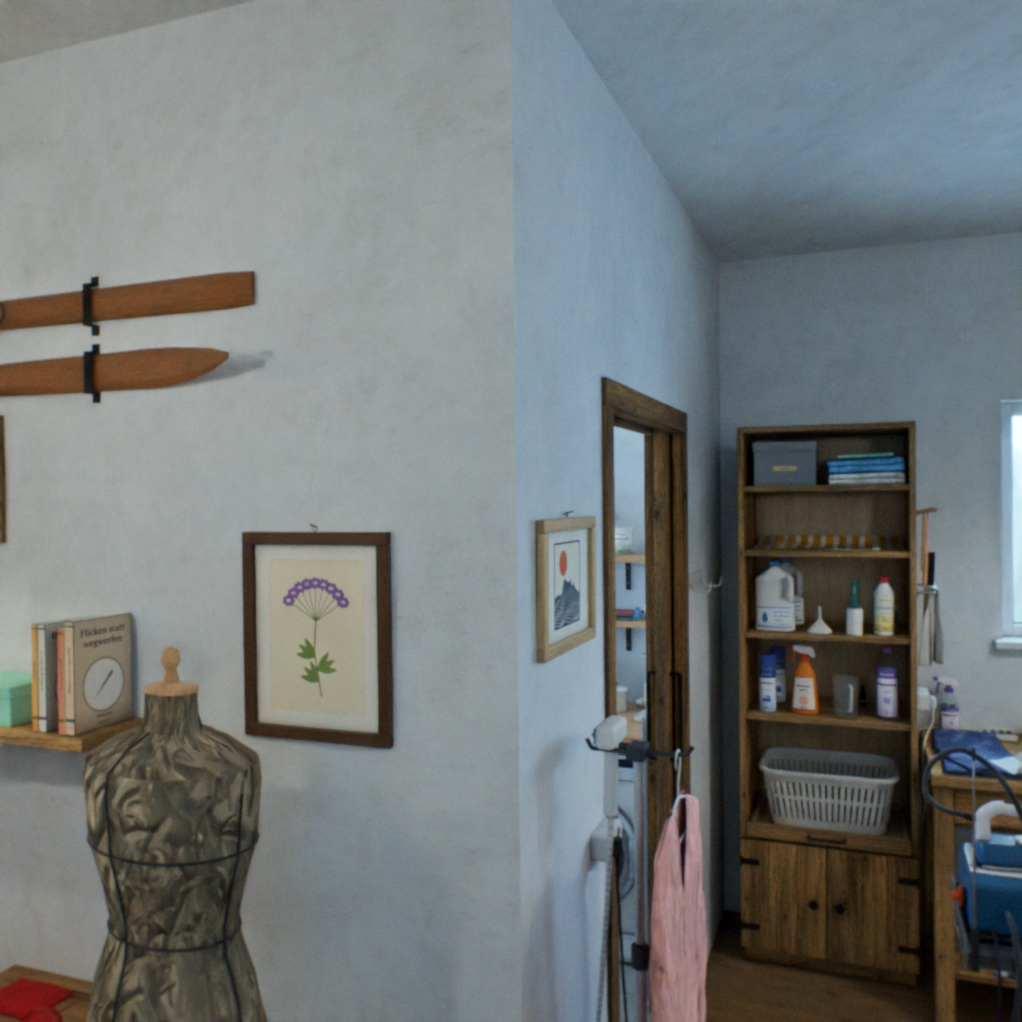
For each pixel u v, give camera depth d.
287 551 1.862
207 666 1.948
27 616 2.132
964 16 1.979
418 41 1.751
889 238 3.682
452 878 1.747
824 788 3.518
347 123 1.809
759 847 3.550
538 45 1.824
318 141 1.833
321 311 1.836
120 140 2.015
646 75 2.238
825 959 3.525
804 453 3.523
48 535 2.106
